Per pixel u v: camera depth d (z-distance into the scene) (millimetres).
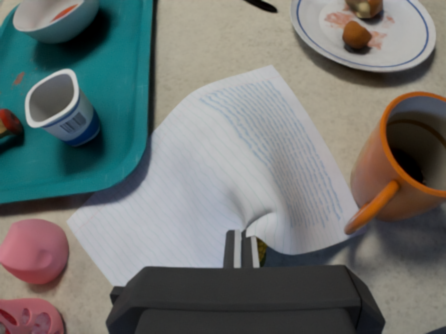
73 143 314
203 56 357
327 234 234
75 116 280
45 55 404
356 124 293
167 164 283
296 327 95
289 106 301
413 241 238
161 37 383
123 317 109
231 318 101
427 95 190
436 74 304
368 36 311
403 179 171
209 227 227
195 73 348
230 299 107
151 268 127
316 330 93
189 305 106
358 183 238
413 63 292
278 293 109
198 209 237
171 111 330
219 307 105
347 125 294
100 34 401
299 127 287
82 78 368
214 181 223
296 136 276
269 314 102
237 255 156
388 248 240
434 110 199
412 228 243
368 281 232
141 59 341
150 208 281
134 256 267
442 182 215
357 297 103
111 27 404
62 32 359
